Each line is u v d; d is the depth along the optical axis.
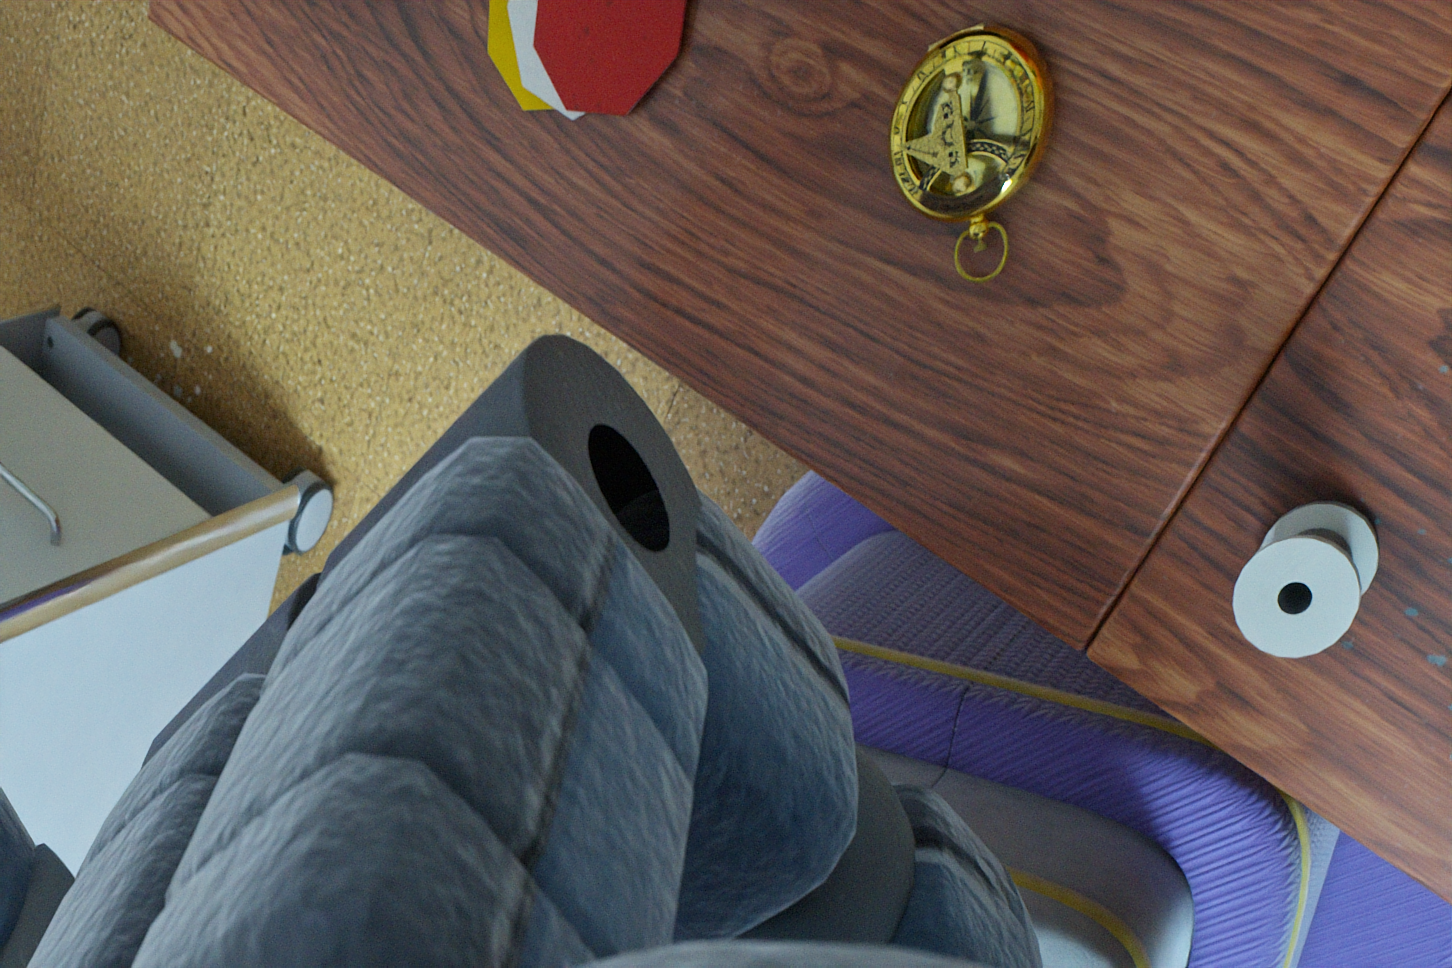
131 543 1.431
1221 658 0.473
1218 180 0.439
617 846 0.058
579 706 0.061
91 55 1.733
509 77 0.595
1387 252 0.416
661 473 0.077
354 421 1.599
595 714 0.061
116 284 1.811
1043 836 0.748
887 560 0.987
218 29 0.698
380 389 1.561
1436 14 0.395
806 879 0.077
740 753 0.074
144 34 1.663
